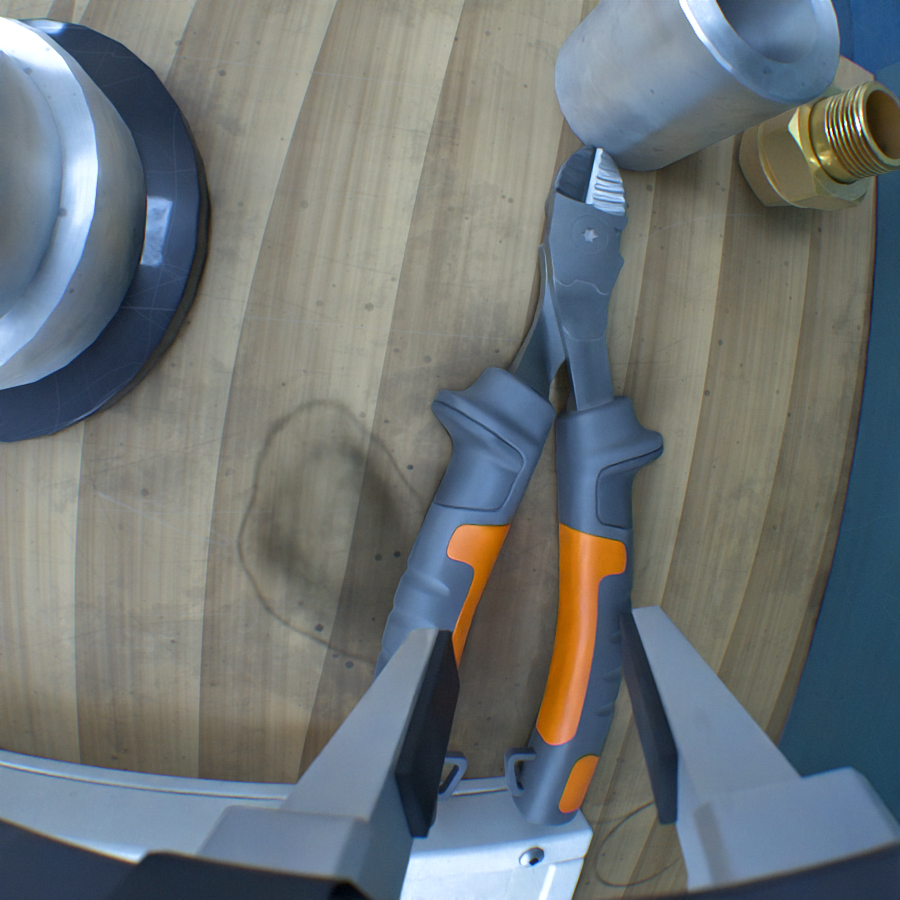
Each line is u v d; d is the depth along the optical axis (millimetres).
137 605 126
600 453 134
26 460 118
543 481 154
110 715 124
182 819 114
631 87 120
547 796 126
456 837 127
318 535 138
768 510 178
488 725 154
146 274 114
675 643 65
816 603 189
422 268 142
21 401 107
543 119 149
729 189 167
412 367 143
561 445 143
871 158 126
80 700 122
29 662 118
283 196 132
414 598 123
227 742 133
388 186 139
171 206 114
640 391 161
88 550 123
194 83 124
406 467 144
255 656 135
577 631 134
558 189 145
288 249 133
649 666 63
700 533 170
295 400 136
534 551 154
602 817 168
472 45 143
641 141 136
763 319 173
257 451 134
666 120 122
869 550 173
